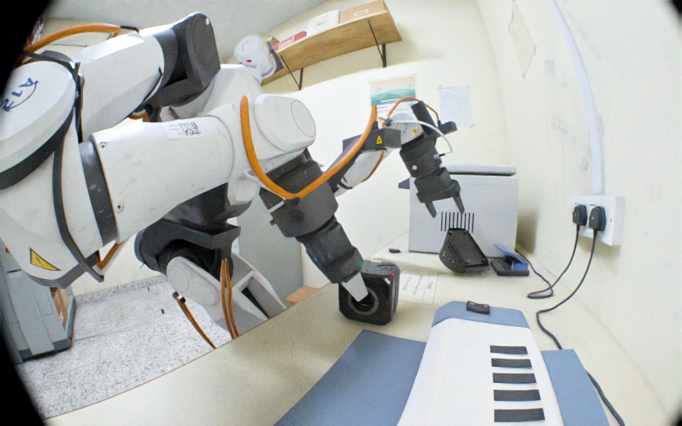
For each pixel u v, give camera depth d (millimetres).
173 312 1295
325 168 562
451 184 486
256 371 205
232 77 266
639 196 139
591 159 283
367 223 1531
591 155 281
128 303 1156
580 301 288
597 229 234
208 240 351
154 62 109
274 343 269
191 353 918
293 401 169
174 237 343
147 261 349
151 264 353
